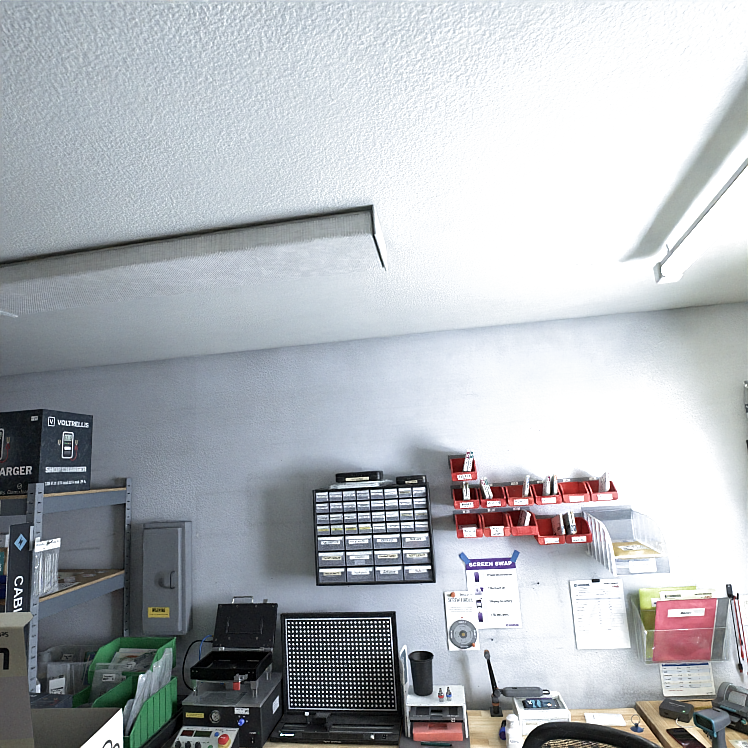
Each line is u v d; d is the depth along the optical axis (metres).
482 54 0.724
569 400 2.168
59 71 0.699
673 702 1.784
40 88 0.727
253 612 2.115
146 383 2.513
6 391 2.643
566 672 1.968
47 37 0.641
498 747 1.676
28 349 2.170
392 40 0.691
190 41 0.669
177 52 0.685
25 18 0.610
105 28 0.636
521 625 2.021
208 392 2.449
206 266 1.247
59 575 2.223
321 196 1.092
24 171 0.923
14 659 0.269
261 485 2.318
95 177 0.962
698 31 0.694
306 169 0.988
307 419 2.342
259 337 2.225
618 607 1.977
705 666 1.887
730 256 1.582
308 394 2.364
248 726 1.768
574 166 1.031
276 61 0.715
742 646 1.882
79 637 2.320
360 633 1.983
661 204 1.213
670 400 2.099
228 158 0.935
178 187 1.019
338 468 2.275
